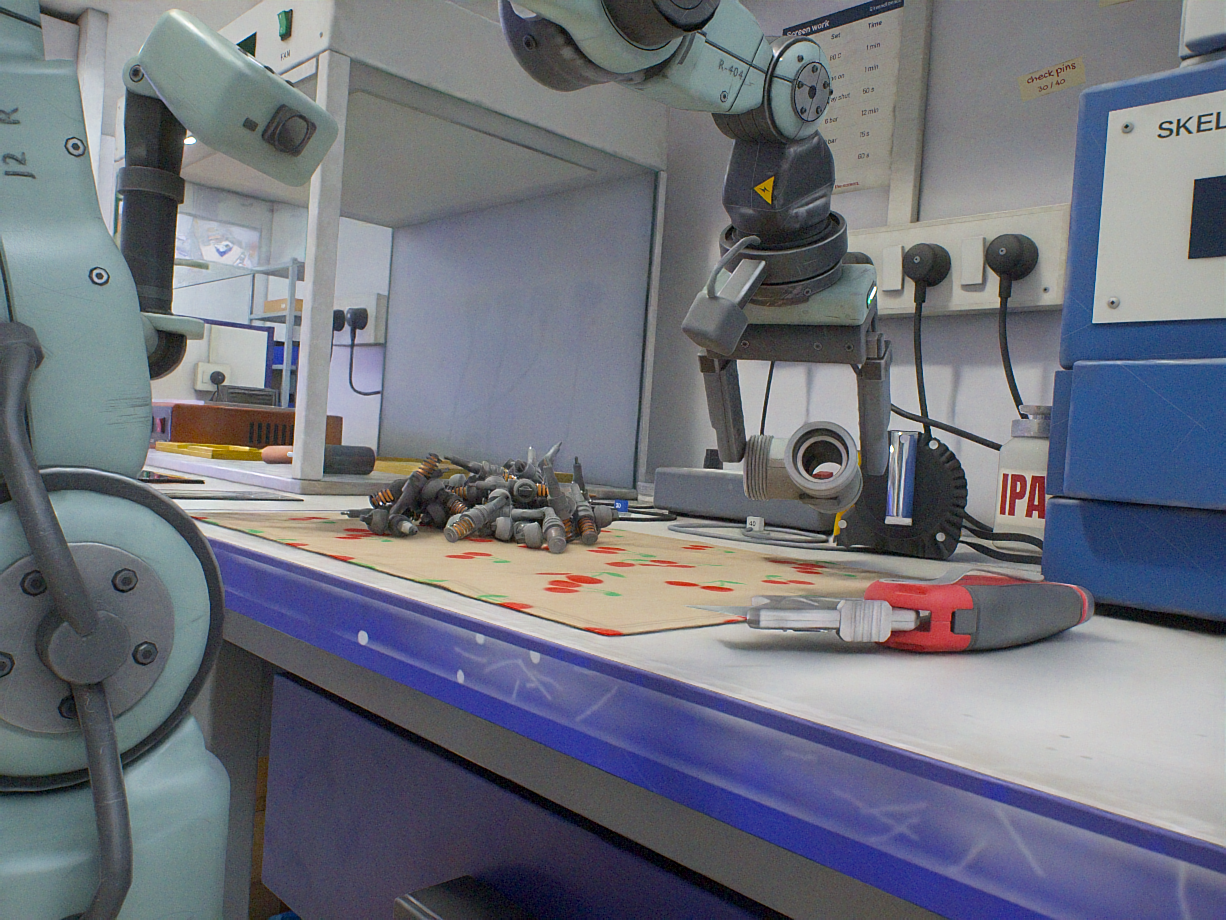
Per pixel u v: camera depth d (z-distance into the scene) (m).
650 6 0.298
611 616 0.316
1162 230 0.389
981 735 0.210
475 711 0.299
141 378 0.217
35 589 0.191
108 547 0.201
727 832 0.281
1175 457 0.372
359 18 0.782
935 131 0.897
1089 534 0.406
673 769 0.238
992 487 0.845
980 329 0.858
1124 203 0.400
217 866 0.228
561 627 0.298
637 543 0.556
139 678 0.207
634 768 0.248
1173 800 0.175
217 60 0.470
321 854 0.455
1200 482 0.365
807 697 0.233
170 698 0.216
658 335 1.147
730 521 0.824
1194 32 0.401
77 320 0.207
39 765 0.199
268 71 0.502
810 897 0.259
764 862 0.271
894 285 0.878
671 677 0.243
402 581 0.367
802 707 0.223
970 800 0.183
